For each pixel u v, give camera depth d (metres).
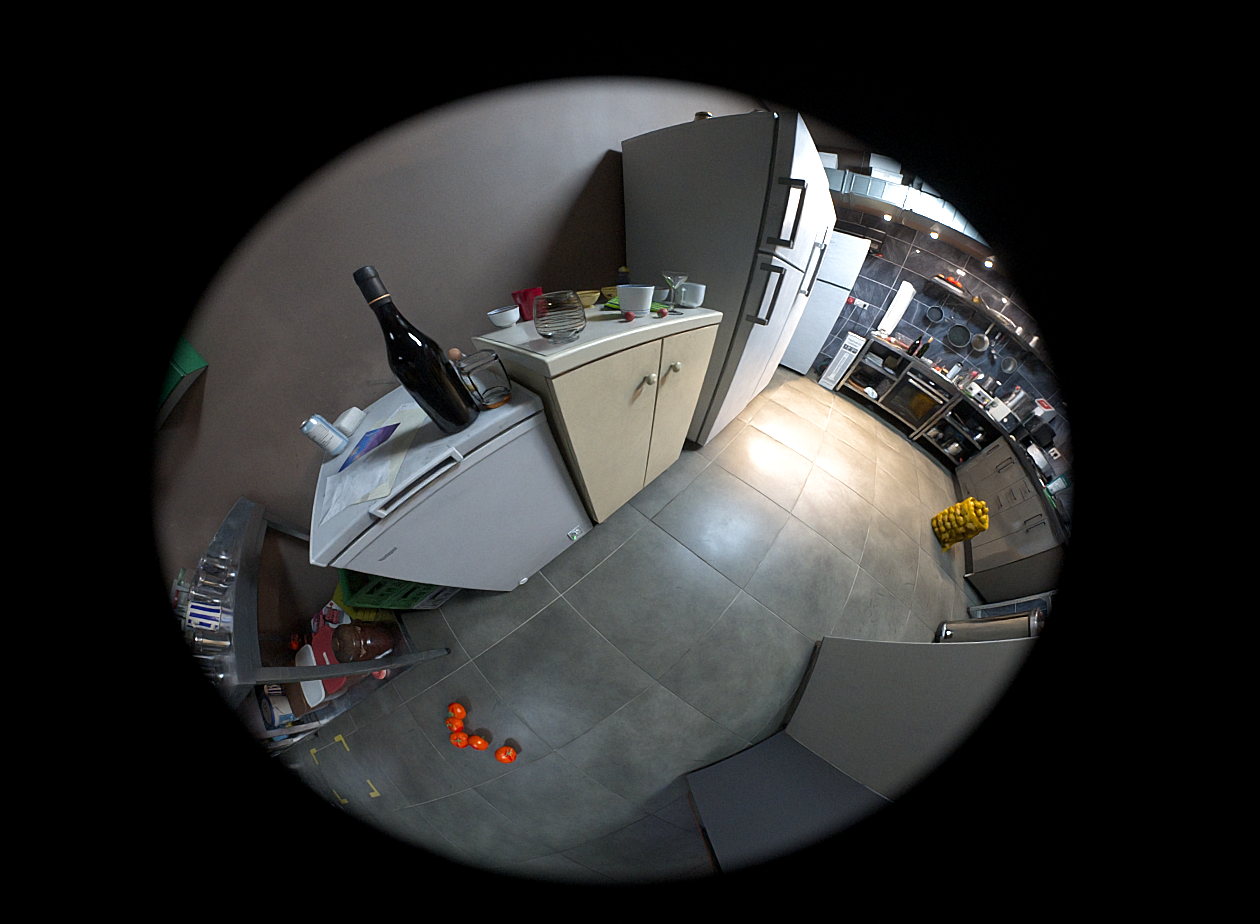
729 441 1.406
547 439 0.463
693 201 0.333
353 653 0.367
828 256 0.861
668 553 1.000
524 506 0.565
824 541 0.942
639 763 0.417
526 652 0.746
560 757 0.438
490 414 0.346
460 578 0.553
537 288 0.407
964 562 0.572
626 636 0.788
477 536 0.499
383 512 0.263
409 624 0.775
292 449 0.345
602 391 0.435
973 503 0.515
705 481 1.226
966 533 0.529
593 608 0.867
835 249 0.762
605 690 0.646
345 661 0.336
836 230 0.696
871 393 1.576
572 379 0.360
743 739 0.434
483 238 0.368
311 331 0.232
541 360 0.298
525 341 0.360
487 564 0.615
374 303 0.129
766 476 1.223
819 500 1.094
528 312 0.456
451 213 0.246
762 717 0.486
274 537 0.352
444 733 0.445
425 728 0.440
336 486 0.274
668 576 0.935
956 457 0.990
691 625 0.795
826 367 1.853
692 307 0.508
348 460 0.318
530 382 0.398
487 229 0.348
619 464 0.732
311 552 0.192
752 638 0.723
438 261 0.350
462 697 0.585
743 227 0.339
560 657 0.737
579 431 0.475
